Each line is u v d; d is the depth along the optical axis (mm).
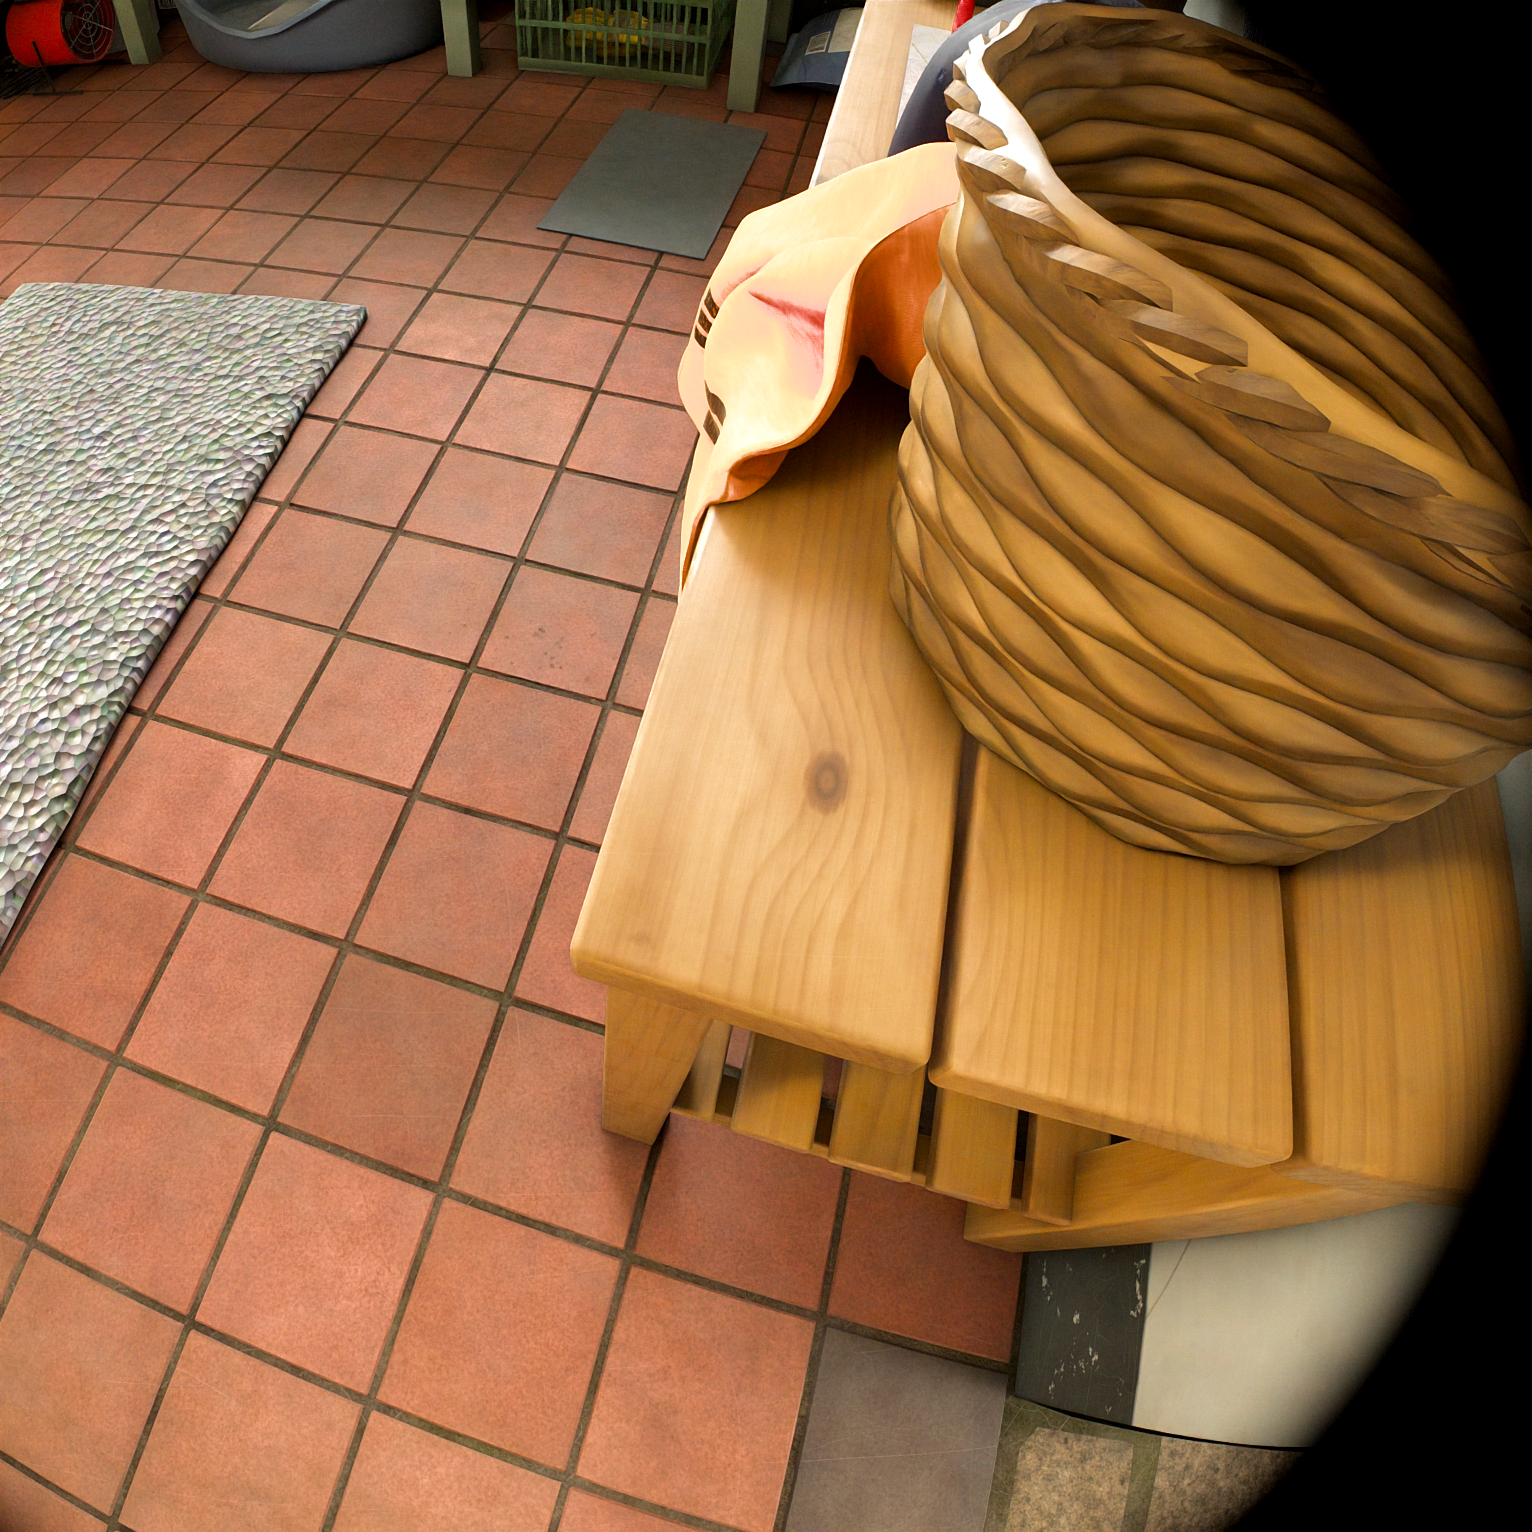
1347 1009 251
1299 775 213
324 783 817
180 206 1372
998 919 269
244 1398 567
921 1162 506
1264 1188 321
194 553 939
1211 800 242
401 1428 562
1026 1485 538
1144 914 269
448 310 1195
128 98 1638
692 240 1282
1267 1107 237
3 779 797
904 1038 250
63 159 1500
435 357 1141
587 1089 680
